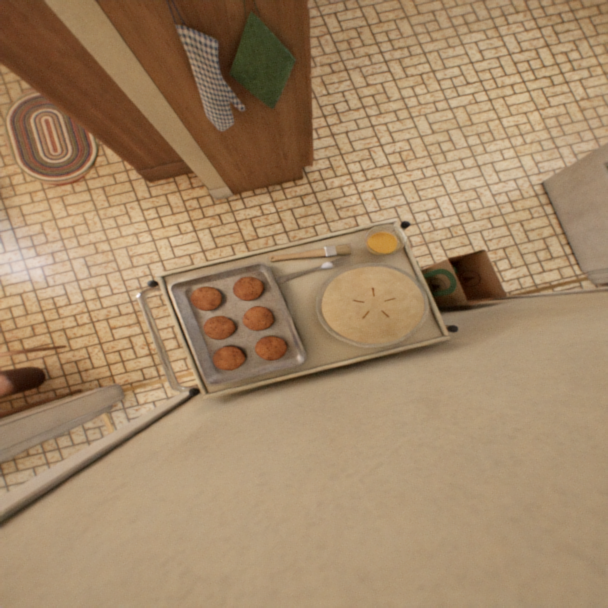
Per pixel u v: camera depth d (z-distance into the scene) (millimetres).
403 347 424
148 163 1166
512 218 1290
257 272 436
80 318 1245
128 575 128
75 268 1261
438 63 1343
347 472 168
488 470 141
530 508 113
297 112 872
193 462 234
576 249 1250
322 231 1280
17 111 1305
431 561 101
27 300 1249
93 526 175
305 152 1094
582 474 124
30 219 1276
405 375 337
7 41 643
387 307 380
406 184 1299
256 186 1265
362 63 1340
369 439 201
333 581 102
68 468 271
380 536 117
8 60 681
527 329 424
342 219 1285
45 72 727
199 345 418
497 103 1330
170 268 1264
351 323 382
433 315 435
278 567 114
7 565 157
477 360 328
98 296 1253
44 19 620
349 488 152
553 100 1333
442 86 1335
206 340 428
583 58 1349
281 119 886
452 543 106
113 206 1283
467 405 218
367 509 134
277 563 116
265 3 557
